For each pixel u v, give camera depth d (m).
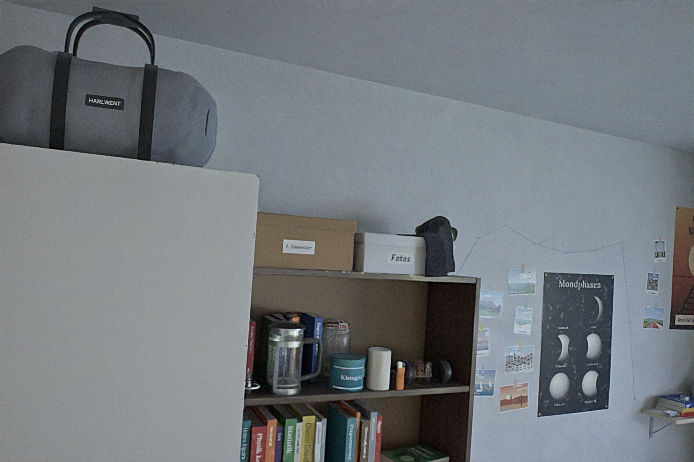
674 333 2.505
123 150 1.121
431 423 1.809
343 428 1.589
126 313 0.944
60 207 0.900
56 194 0.898
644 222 2.414
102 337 0.928
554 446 2.176
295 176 1.701
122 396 0.941
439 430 1.764
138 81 1.111
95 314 0.923
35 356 0.884
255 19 1.379
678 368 2.518
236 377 1.028
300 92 1.708
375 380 1.519
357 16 1.323
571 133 2.219
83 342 0.915
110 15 1.173
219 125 1.598
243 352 1.034
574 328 2.222
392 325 1.829
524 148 2.109
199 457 0.998
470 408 1.636
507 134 2.072
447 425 1.726
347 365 1.477
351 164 1.785
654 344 2.443
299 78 1.707
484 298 2.021
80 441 0.912
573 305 2.219
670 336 2.492
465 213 1.985
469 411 1.635
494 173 2.044
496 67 1.608
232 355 1.025
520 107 2.005
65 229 0.904
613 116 2.038
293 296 1.676
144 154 1.131
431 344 1.844
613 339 2.326
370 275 1.494
